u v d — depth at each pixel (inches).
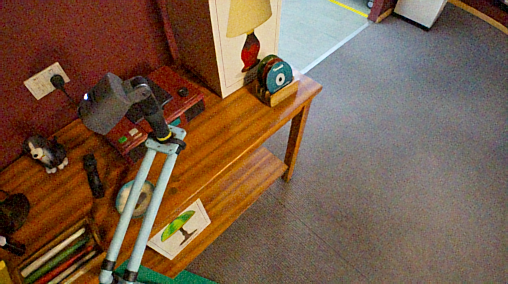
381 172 61.99
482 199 57.32
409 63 87.34
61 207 25.50
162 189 17.32
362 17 104.99
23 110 27.13
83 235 23.68
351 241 52.45
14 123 27.01
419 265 49.19
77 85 30.90
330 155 64.78
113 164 28.71
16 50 23.04
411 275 48.12
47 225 24.27
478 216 54.83
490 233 52.25
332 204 57.23
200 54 32.13
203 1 24.48
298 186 59.75
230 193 50.66
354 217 55.47
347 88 79.10
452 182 60.22
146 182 26.57
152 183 27.41
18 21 21.57
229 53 30.30
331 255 50.86
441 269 48.47
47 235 23.67
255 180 52.35
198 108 31.63
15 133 27.71
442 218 54.91
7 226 23.19
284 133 68.74
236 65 32.55
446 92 79.16
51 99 29.22
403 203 57.24
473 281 46.45
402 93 78.27
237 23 28.16
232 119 32.71
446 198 57.75
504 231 52.22
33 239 23.30
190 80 36.93
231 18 27.10
